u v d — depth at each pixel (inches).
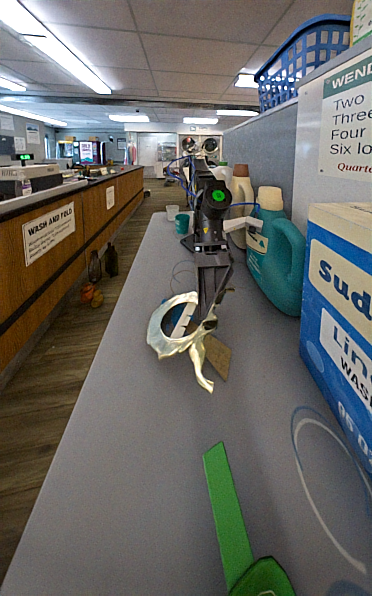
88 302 46.87
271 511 5.22
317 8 43.60
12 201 30.91
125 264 63.02
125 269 60.29
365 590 4.27
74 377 31.15
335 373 7.04
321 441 6.49
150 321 10.89
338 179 12.04
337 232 6.86
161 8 43.73
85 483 5.65
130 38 55.14
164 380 8.23
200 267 10.92
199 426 6.84
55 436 24.65
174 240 21.55
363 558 4.61
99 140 294.97
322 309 7.70
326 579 4.38
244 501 5.36
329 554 4.66
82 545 4.76
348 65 11.28
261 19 47.24
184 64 70.96
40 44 53.94
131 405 7.41
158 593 4.24
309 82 14.61
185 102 122.54
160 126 232.35
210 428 6.79
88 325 40.59
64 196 44.05
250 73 78.84
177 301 11.83
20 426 25.54
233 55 64.45
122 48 60.35
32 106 155.11
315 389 7.92
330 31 19.05
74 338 37.73
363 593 4.23
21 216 33.17
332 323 7.18
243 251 19.15
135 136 271.07
